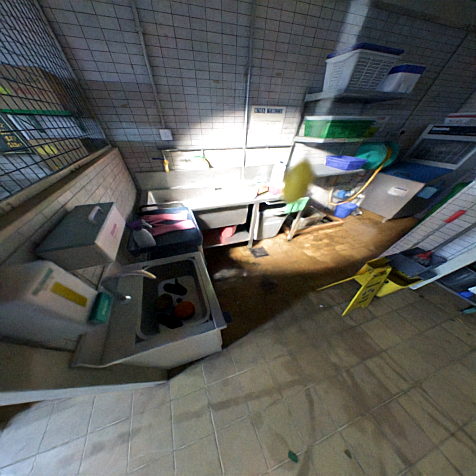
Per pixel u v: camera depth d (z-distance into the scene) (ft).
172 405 2.947
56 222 1.511
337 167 6.096
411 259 4.155
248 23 3.432
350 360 3.524
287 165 6.258
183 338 1.653
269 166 6.040
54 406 2.926
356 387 3.165
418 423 2.791
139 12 2.962
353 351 3.664
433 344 3.791
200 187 5.625
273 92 4.451
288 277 5.398
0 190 4.268
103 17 2.894
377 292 4.485
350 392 3.106
